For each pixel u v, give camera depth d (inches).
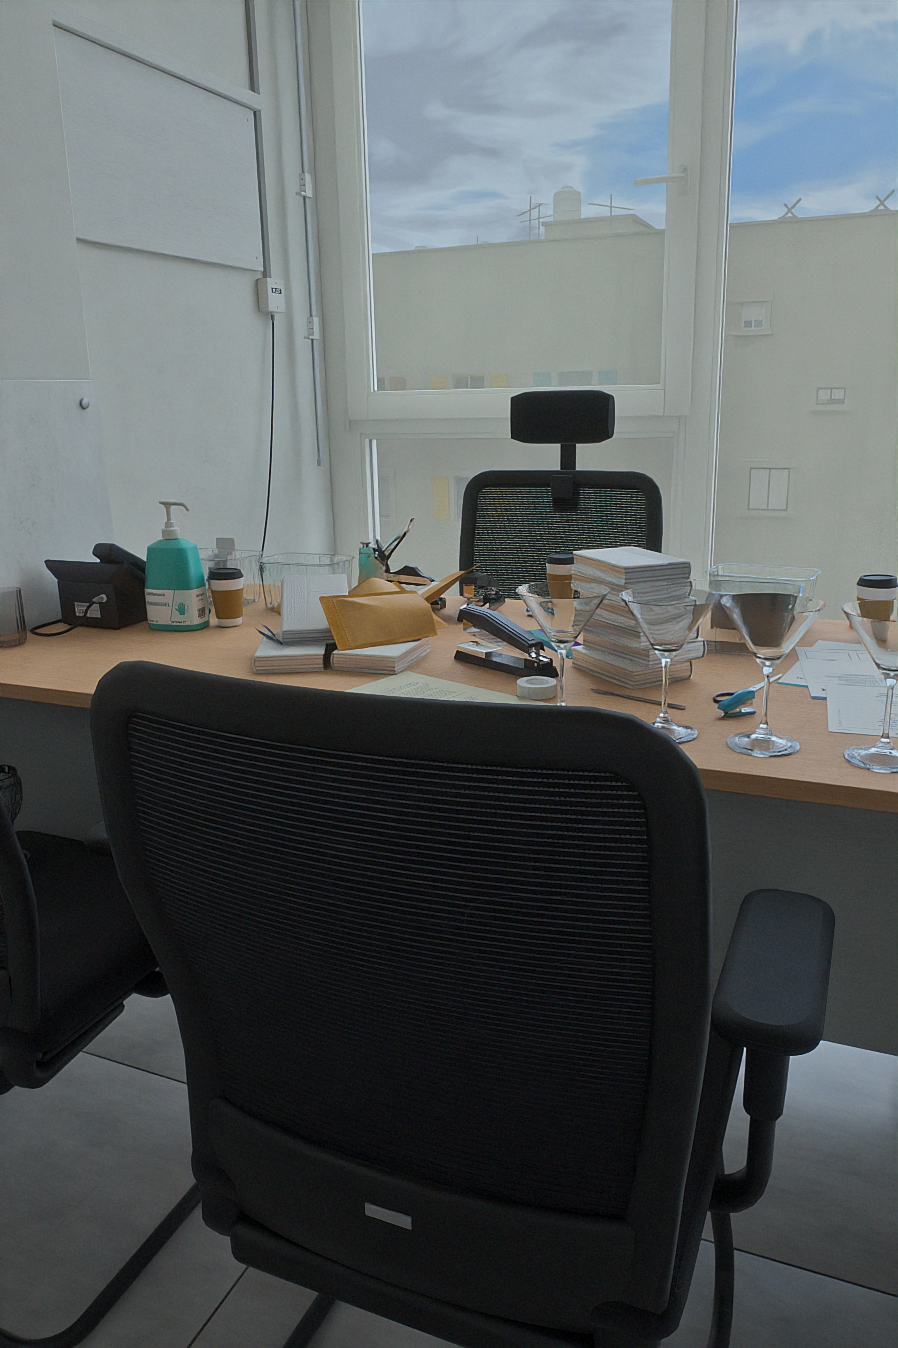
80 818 66.36
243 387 104.85
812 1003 32.64
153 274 90.60
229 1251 54.87
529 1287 31.97
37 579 76.10
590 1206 31.34
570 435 97.51
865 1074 67.91
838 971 48.08
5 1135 63.99
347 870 28.24
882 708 51.80
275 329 109.28
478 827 26.16
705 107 96.05
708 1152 37.59
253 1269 53.68
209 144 94.91
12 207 71.75
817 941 36.29
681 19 94.26
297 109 109.25
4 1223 57.00
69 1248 55.22
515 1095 30.84
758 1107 35.58
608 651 59.08
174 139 90.33
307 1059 34.03
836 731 48.62
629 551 59.60
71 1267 53.98
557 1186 31.51
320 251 115.84
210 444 100.59
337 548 125.35
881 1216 56.11
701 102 95.57
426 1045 31.10
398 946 28.89
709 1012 26.89
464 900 27.16
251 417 106.66
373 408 117.61
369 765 26.57
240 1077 36.28
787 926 37.36
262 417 108.54
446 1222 32.35
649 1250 30.73
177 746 29.87
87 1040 50.15
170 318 93.29
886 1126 63.02
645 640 55.61
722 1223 49.03
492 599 79.31
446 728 24.88
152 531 93.71
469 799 26.07
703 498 105.88
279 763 27.81
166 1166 61.15
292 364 113.01
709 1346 47.68
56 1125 64.82
